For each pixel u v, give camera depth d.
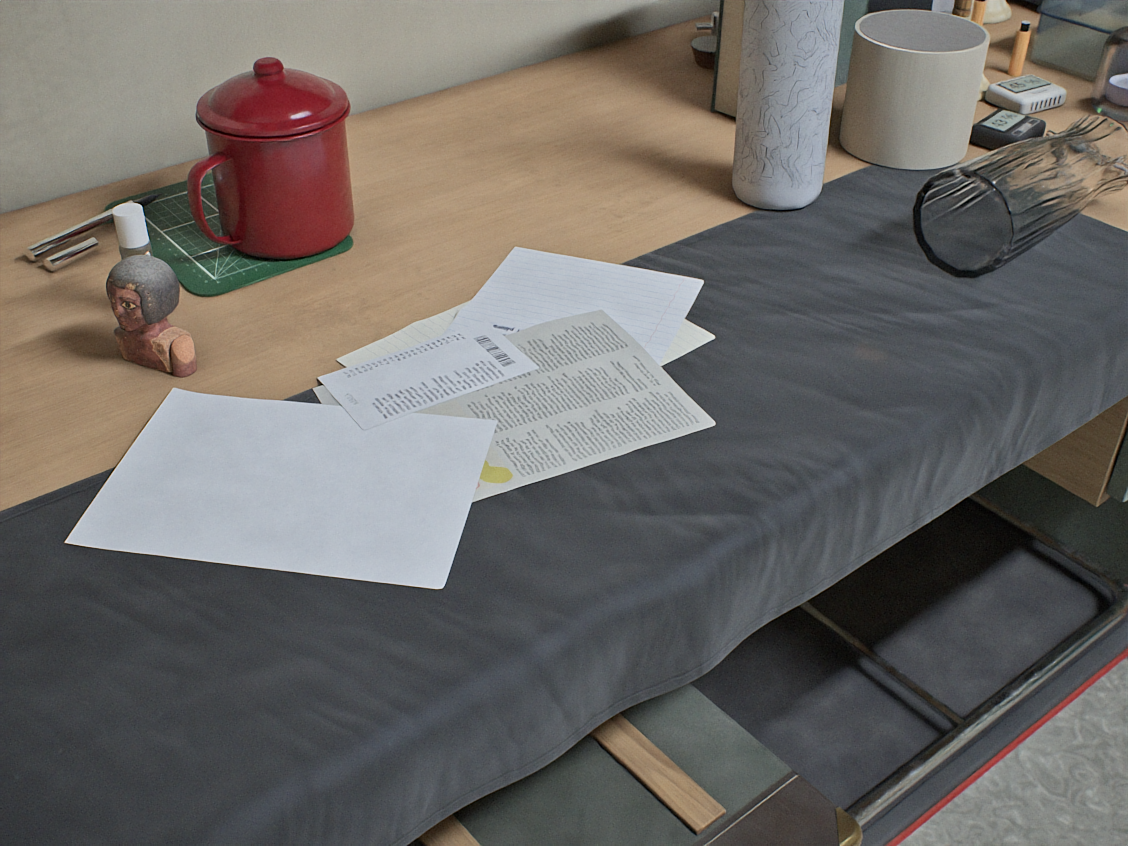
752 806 1.126
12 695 0.610
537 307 0.896
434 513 0.718
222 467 0.750
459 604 0.662
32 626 0.646
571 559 0.691
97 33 0.990
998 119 1.131
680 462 0.760
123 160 1.052
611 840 1.097
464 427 0.781
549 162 1.091
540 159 1.096
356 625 0.649
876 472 0.766
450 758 0.617
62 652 0.632
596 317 0.883
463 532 0.707
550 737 0.658
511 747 0.642
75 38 0.981
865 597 1.727
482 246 0.971
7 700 0.607
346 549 0.694
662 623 0.680
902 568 1.773
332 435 0.775
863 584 1.747
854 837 1.102
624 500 0.731
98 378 0.824
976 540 1.822
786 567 0.740
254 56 1.082
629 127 1.152
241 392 0.814
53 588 0.668
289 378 0.827
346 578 0.677
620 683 0.685
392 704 0.605
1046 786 1.625
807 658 1.636
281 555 0.690
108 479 0.736
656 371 0.833
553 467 0.753
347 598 0.665
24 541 0.697
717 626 0.711
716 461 0.761
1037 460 1.184
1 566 0.681
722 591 0.703
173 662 0.628
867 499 0.768
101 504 0.720
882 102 1.061
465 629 0.647
